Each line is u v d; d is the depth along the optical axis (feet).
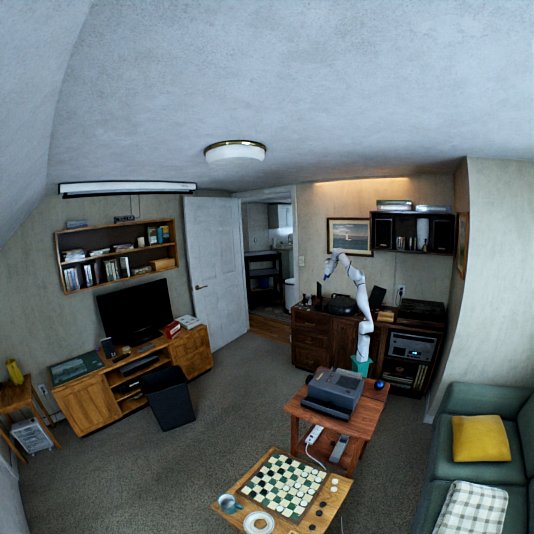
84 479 2.795
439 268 5.970
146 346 6.199
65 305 5.108
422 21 0.739
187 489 3.367
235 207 10.224
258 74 1.660
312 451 3.581
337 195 7.600
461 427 2.743
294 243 8.954
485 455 1.917
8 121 0.789
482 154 3.065
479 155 3.170
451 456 2.429
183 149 3.653
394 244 6.729
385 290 7.109
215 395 6.874
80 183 4.176
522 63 0.614
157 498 2.964
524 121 1.383
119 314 6.053
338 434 3.934
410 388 5.806
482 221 3.451
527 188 2.629
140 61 1.177
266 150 4.058
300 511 2.145
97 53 0.906
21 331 3.879
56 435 3.751
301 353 7.865
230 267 10.246
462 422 2.841
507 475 1.391
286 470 2.981
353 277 5.670
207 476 3.808
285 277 19.974
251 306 14.344
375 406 3.142
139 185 5.511
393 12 0.744
